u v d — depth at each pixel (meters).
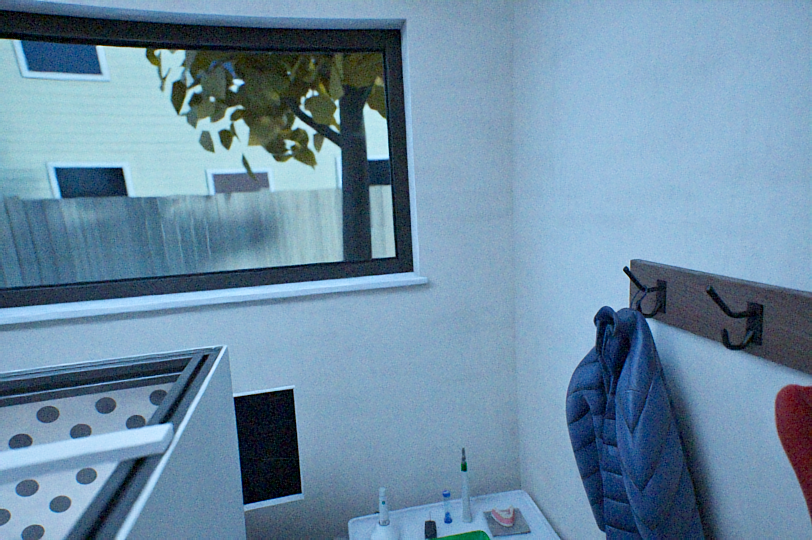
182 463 0.589
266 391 1.299
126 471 0.525
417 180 1.519
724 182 0.817
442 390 1.650
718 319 0.826
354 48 1.524
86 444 0.552
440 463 1.692
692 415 0.931
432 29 1.456
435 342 1.618
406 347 1.603
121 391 0.888
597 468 1.066
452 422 1.675
